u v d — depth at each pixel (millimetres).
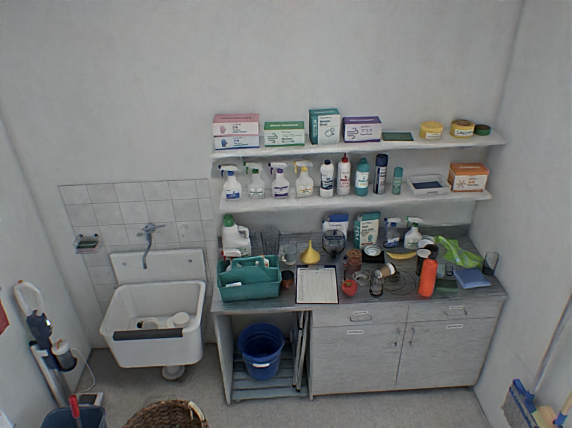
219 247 2688
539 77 1942
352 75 2178
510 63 2169
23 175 2383
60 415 2374
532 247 2060
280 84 2186
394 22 2054
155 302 2833
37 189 2436
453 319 2389
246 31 2045
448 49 2132
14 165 2304
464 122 2266
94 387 2867
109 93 2169
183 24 2016
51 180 2410
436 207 2626
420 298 2276
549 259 1936
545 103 1909
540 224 1989
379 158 2295
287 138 2176
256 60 2118
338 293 2324
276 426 2607
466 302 2319
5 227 2201
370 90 2224
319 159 2419
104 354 3091
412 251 2557
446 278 2399
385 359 2537
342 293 2324
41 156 2331
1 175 2189
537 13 1932
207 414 2685
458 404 2693
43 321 2232
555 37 1820
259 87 2189
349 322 2358
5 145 2234
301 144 2193
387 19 2045
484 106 2298
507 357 2336
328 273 2456
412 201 2358
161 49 2070
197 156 2374
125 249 2674
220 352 2468
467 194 2382
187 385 2861
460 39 2109
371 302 2262
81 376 2941
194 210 2547
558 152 1839
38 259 2493
